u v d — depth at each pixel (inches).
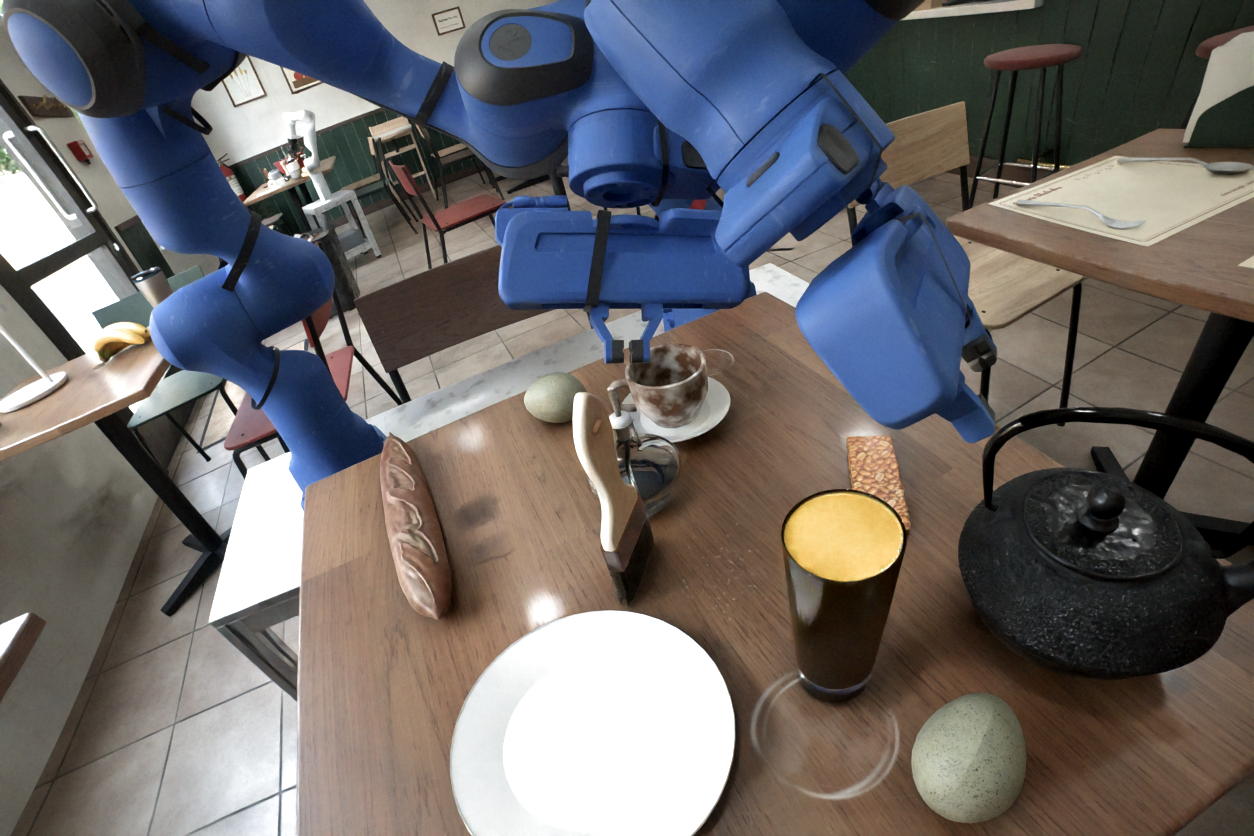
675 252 18.09
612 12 10.57
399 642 19.32
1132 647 10.69
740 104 10.42
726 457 23.00
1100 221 31.25
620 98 16.74
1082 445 54.34
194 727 52.15
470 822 13.34
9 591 56.33
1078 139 94.65
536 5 222.44
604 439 16.12
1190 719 11.57
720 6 9.84
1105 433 54.68
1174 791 10.69
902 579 16.72
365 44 18.96
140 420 73.41
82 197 102.36
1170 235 28.17
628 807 13.26
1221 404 53.45
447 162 180.86
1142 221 29.30
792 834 12.08
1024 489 13.77
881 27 11.58
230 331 27.04
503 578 20.69
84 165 107.73
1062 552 11.80
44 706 54.52
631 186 17.64
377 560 22.89
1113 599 10.91
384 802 14.76
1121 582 11.01
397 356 46.32
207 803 45.31
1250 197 29.41
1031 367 65.79
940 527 17.79
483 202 118.82
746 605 17.49
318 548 24.31
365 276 161.72
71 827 46.00
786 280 44.43
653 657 16.42
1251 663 12.11
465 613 19.77
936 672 14.19
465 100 17.54
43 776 50.98
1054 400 60.43
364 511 25.66
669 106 11.21
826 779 12.87
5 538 58.52
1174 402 37.20
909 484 19.55
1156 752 11.27
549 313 109.18
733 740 13.63
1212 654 12.46
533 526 22.47
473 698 16.30
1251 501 44.36
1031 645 11.89
